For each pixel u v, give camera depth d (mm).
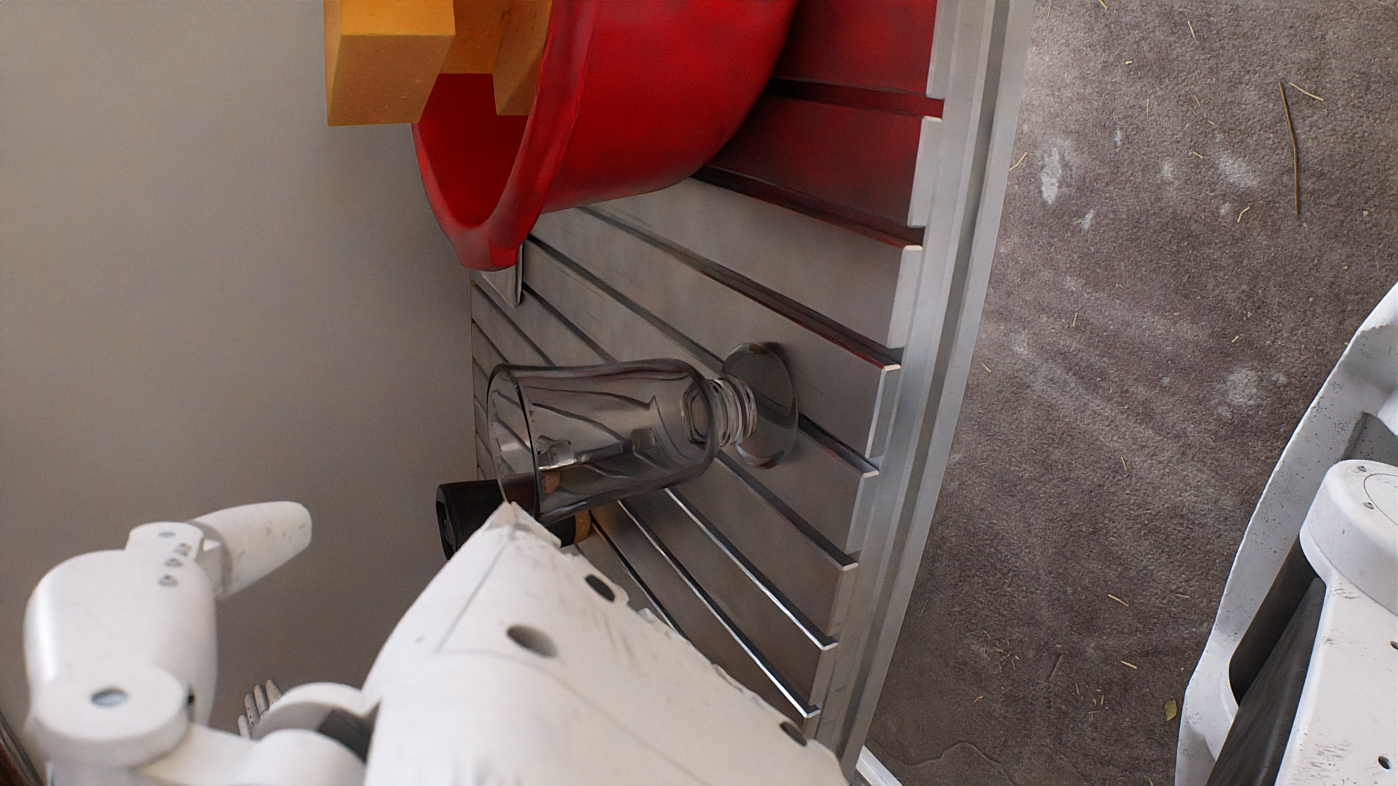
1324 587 333
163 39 678
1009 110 327
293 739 61
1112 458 974
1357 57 590
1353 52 593
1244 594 540
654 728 76
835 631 404
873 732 1524
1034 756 1140
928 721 1370
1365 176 615
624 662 88
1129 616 968
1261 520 523
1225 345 805
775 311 404
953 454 1247
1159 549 918
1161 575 918
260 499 950
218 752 60
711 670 119
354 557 1057
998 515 1174
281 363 899
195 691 70
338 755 62
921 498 410
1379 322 386
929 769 1377
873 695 479
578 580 107
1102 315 960
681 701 90
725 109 358
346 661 1118
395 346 969
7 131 622
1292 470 496
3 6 566
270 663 1050
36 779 883
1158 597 924
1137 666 959
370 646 1130
